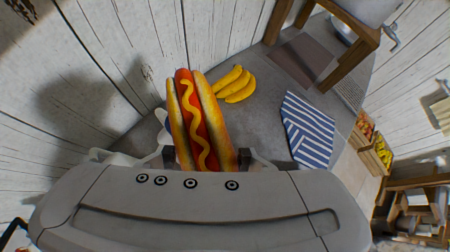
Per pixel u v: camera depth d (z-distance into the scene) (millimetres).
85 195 62
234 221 65
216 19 364
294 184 88
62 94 195
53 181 287
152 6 218
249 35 558
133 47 263
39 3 68
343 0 285
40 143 199
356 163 1318
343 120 558
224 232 61
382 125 1186
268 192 82
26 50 90
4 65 70
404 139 984
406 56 625
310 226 62
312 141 507
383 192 1159
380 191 1202
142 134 459
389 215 921
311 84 597
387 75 880
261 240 57
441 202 480
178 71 147
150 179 83
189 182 85
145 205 66
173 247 51
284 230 62
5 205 133
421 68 547
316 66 642
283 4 436
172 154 131
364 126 1206
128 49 257
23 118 137
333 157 498
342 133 537
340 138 528
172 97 146
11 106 105
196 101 145
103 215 57
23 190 185
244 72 512
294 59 636
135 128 463
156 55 329
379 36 308
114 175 81
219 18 368
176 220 62
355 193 1207
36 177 219
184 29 329
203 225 64
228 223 65
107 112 333
